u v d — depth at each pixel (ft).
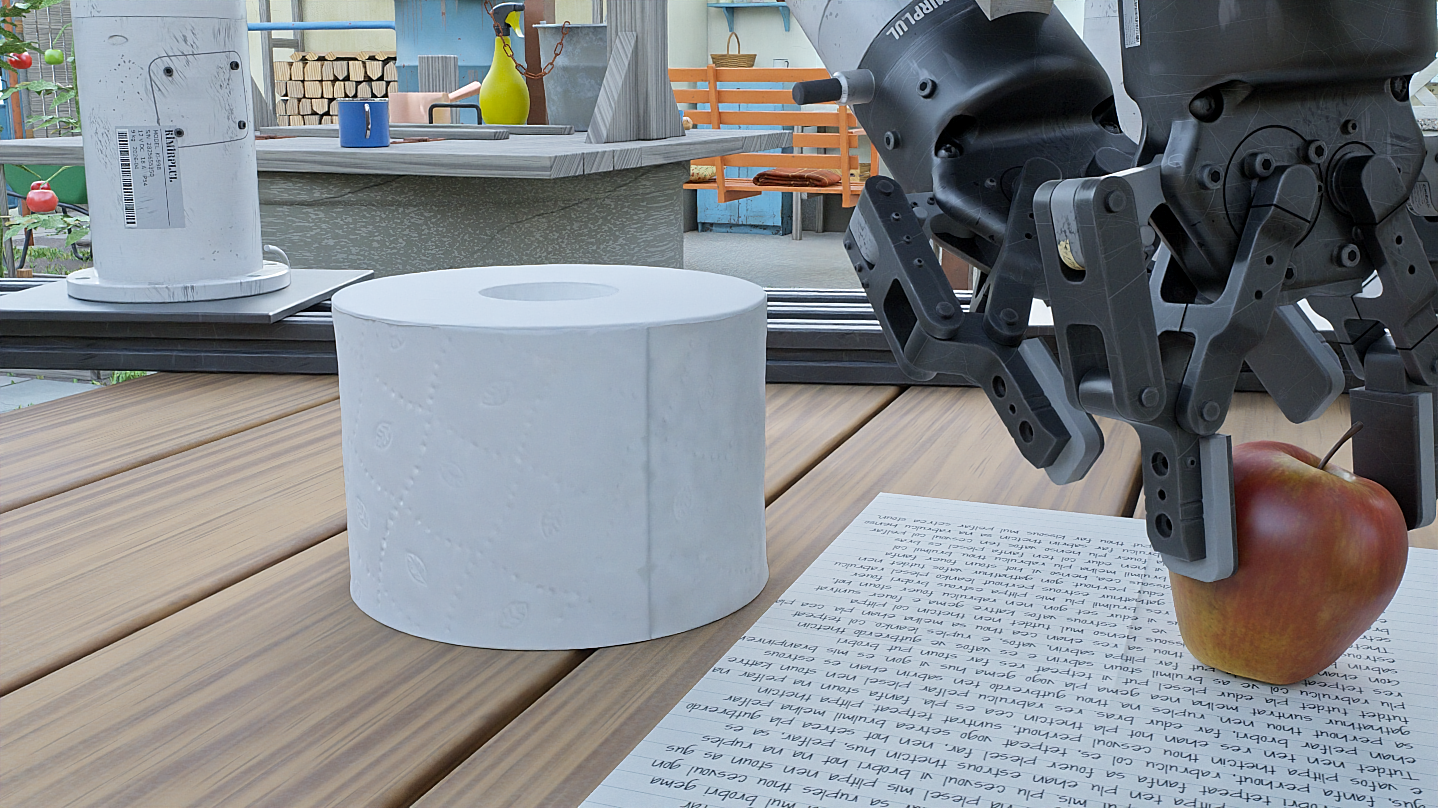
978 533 1.680
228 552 1.607
